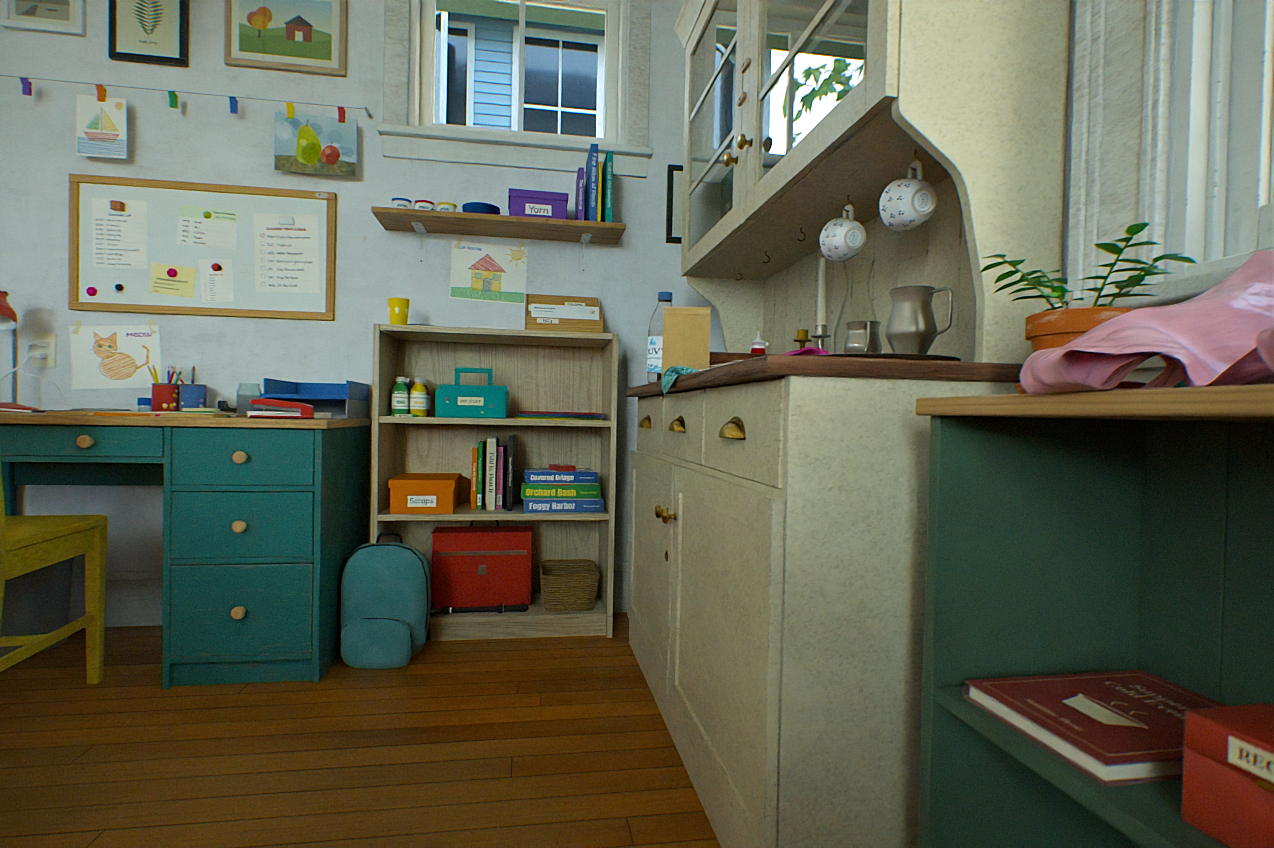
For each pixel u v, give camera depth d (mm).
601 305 2522
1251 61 786
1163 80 832
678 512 1491
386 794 1307
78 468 2205
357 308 2379
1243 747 503
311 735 1536
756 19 1497
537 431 2487
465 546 2261
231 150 2301
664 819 1245
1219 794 519
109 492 2262
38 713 1617
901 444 957
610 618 2250
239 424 1766
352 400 2146
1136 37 865
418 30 2434
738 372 1025
